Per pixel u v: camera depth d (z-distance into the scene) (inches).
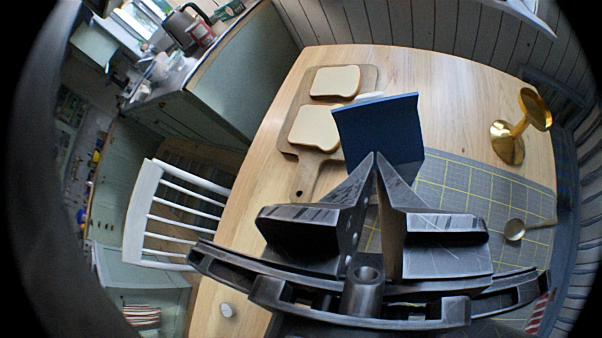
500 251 7.19
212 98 22.96
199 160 69.20
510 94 9.19
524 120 6.05
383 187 3.38
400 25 21.56
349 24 25.59
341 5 21.98
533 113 4.90
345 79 14.74
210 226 55.44
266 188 15.57
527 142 7.79
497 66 16.59
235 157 60.78
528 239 6.13
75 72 34.01
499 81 9.94
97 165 58.88
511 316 4.70
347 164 6.16
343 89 14.44
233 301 13.28
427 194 10.66
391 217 2.69
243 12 22.03
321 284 1.98
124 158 72.88
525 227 6.38
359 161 6.03
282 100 18.40
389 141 5.53
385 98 4.75
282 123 17.28
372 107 5.05
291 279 2.10
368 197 4.11
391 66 14.91
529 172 7.33
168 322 41.24
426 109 12.44
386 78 14.69
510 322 4.50
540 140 6.99
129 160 76.09
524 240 6.32
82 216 50.12
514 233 6.92
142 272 40.74
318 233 2.14
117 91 68.62
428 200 10.52
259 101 31.11
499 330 3.16
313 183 13.39
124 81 57.84
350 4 21.39
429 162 11.19
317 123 14.24
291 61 35.04
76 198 54.00
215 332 12.77
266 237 2.64
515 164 8.00
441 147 11.20
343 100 14.70
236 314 12.76
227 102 25.43
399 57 14.92
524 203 7.05
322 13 24.95
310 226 2.09
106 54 34.27
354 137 5.78
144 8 27.05
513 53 11.93
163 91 22.46
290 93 18.33
